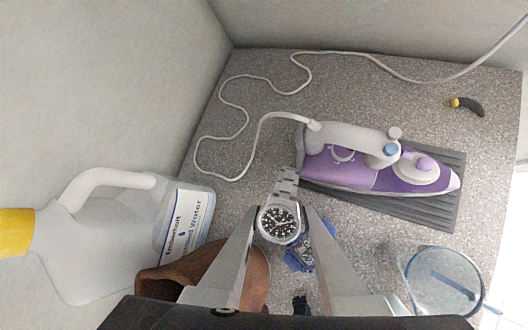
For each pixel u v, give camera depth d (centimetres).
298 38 36.0
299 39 36.1
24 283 19.8
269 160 33.2
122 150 28.6
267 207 13.4
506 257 72.1
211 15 35.9
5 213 11.8
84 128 22.6
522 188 75.3
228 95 40.6
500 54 22.1
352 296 6.6
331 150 22.7
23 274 19.5
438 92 25.3
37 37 15.8
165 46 29.6
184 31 31.8
